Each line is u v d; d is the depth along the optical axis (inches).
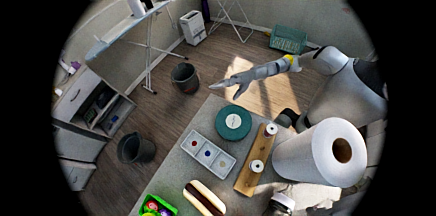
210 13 93.85
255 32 84.79
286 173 11.26
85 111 49.68
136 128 59.11
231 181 14.25
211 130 17.46
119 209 41.72
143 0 39.53
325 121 7.42
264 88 61.76
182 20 67.27
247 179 13.62
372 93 8.74
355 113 10.92
